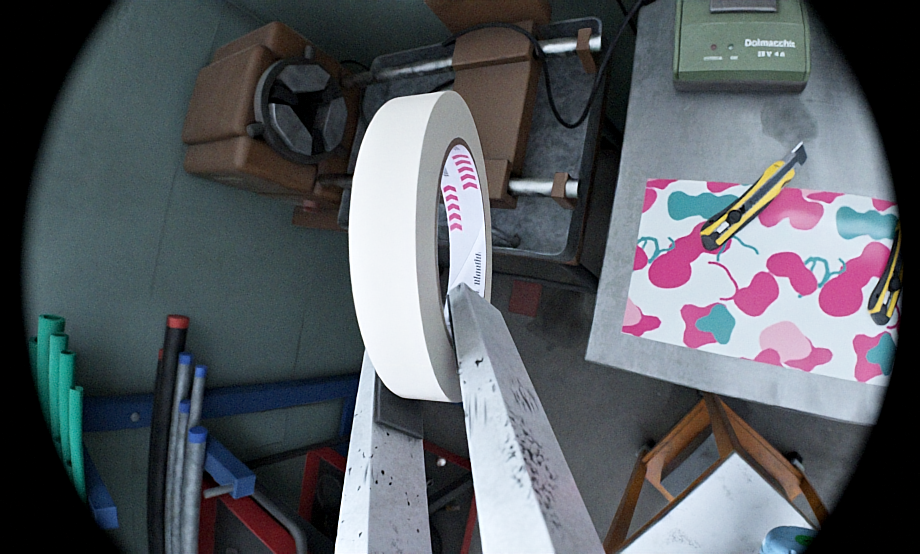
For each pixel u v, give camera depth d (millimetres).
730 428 595
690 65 396
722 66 379
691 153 434
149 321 822
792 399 353
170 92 783
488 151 583
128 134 727
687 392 1118
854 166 341
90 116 655
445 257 1640
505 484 79
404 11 817
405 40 931
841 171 348
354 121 850
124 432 788
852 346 327
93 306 716
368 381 134
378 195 97
